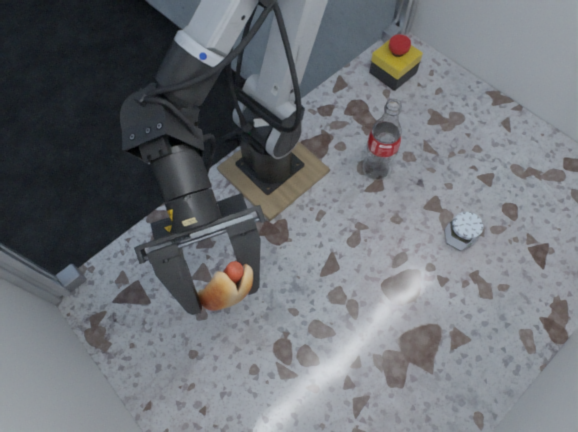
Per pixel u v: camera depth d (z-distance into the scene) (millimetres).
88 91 2045
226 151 1870
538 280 689
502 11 743
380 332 664
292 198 756
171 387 642
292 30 541
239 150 803
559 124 799
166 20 2227
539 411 525
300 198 768
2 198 1814
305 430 611
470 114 831
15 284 603
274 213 745
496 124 818
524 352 643
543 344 647
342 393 629
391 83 851
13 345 461
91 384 579
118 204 1780
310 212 755
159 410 629
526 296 679
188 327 679
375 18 1055
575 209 738
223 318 683
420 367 640
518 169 775
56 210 1779
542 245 713
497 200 751
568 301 673
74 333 679
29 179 1848
